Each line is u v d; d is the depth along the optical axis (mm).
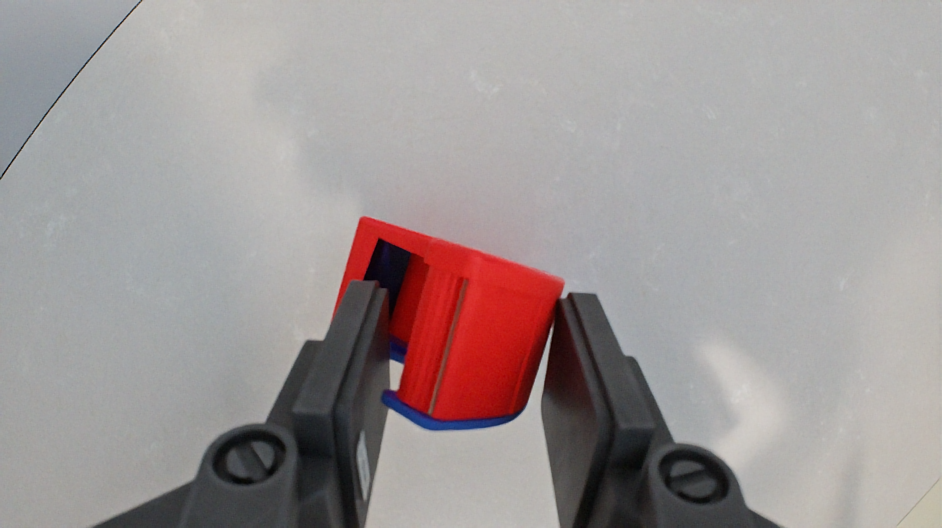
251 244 152
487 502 155
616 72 149
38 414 155
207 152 150
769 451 153
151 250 152
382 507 155
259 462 58
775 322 152
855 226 150
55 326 153
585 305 90
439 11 148
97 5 133
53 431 155
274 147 150
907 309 151
